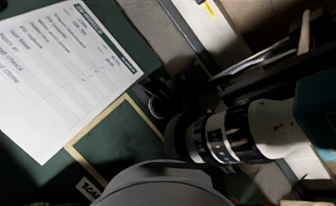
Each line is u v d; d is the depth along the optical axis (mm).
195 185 72
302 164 754
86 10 427
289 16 537
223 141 202
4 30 318
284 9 534
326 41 338
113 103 398
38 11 362
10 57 311
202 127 227
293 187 767
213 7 588
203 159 226
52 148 307
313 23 331
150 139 426
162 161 119
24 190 272
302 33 308
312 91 151
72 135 331
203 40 665
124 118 403
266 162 186
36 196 278
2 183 261
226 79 496
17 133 286
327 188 760
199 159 237
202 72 606
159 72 507
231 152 201
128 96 425
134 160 387
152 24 554
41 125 308
